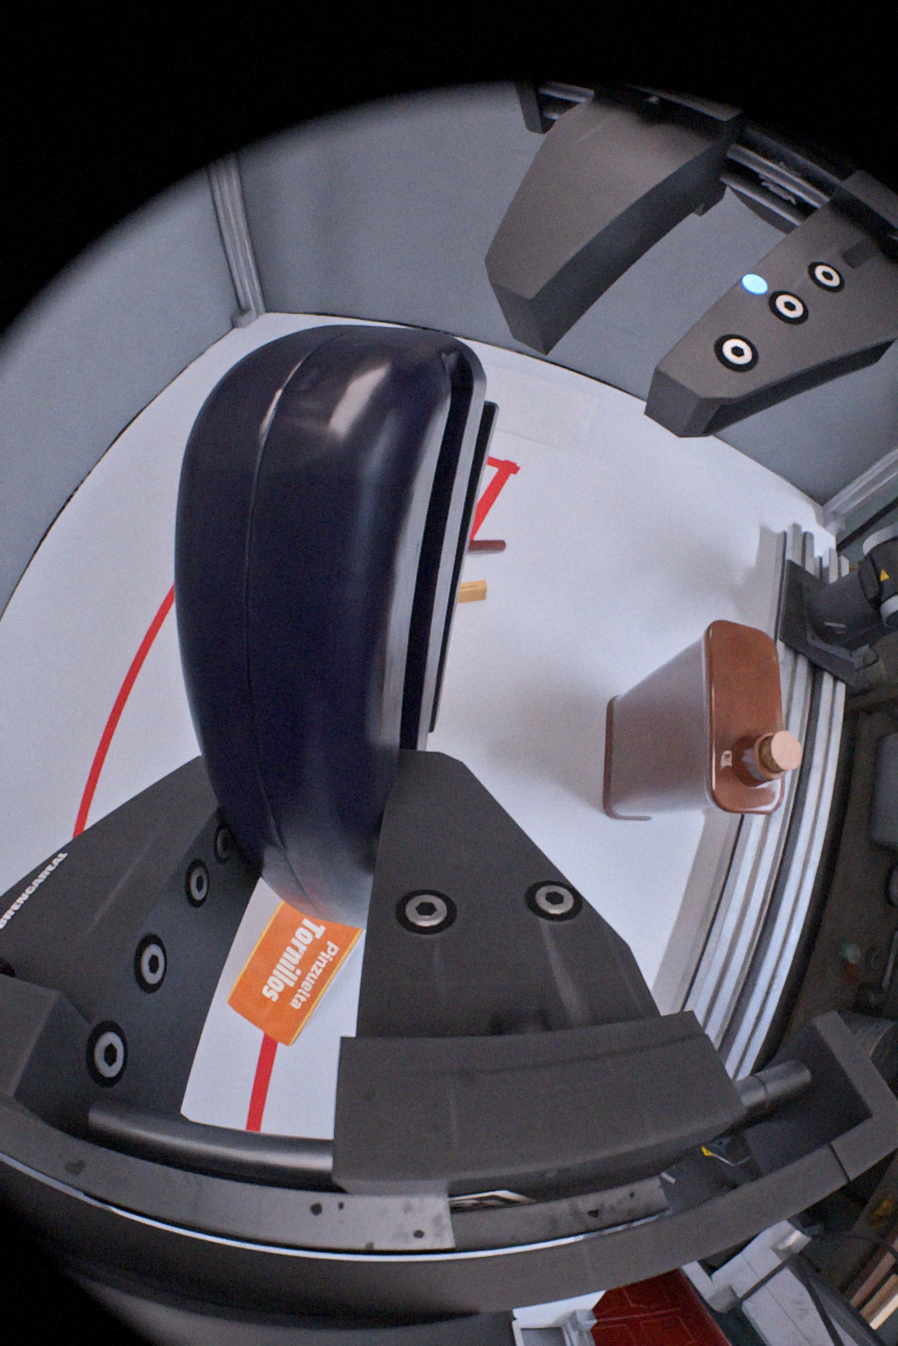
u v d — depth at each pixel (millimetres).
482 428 95
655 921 414
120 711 325
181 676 345
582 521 455
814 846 420
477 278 363
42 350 140
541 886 63
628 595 453
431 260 339
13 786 278
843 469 481
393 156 169
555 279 51
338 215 251
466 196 237
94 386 250
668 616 461
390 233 291
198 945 55
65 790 299
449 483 59
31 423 194
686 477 502
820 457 485
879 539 330
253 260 296
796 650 444
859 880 1252
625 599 452
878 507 1329
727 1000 378
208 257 242
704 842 435
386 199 235
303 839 63
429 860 65
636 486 480
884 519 1365
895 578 323
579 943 54
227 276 300
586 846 409
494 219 269
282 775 53
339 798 58
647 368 458
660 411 73
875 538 334
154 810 61
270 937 272
